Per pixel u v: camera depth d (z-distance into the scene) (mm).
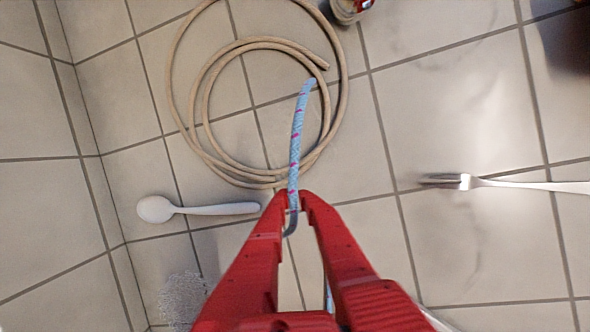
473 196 167
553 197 156
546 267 162
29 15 207
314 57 176
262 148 200
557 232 158
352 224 189
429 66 165
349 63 176
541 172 156
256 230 88
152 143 225
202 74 200
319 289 202
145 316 247
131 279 242
